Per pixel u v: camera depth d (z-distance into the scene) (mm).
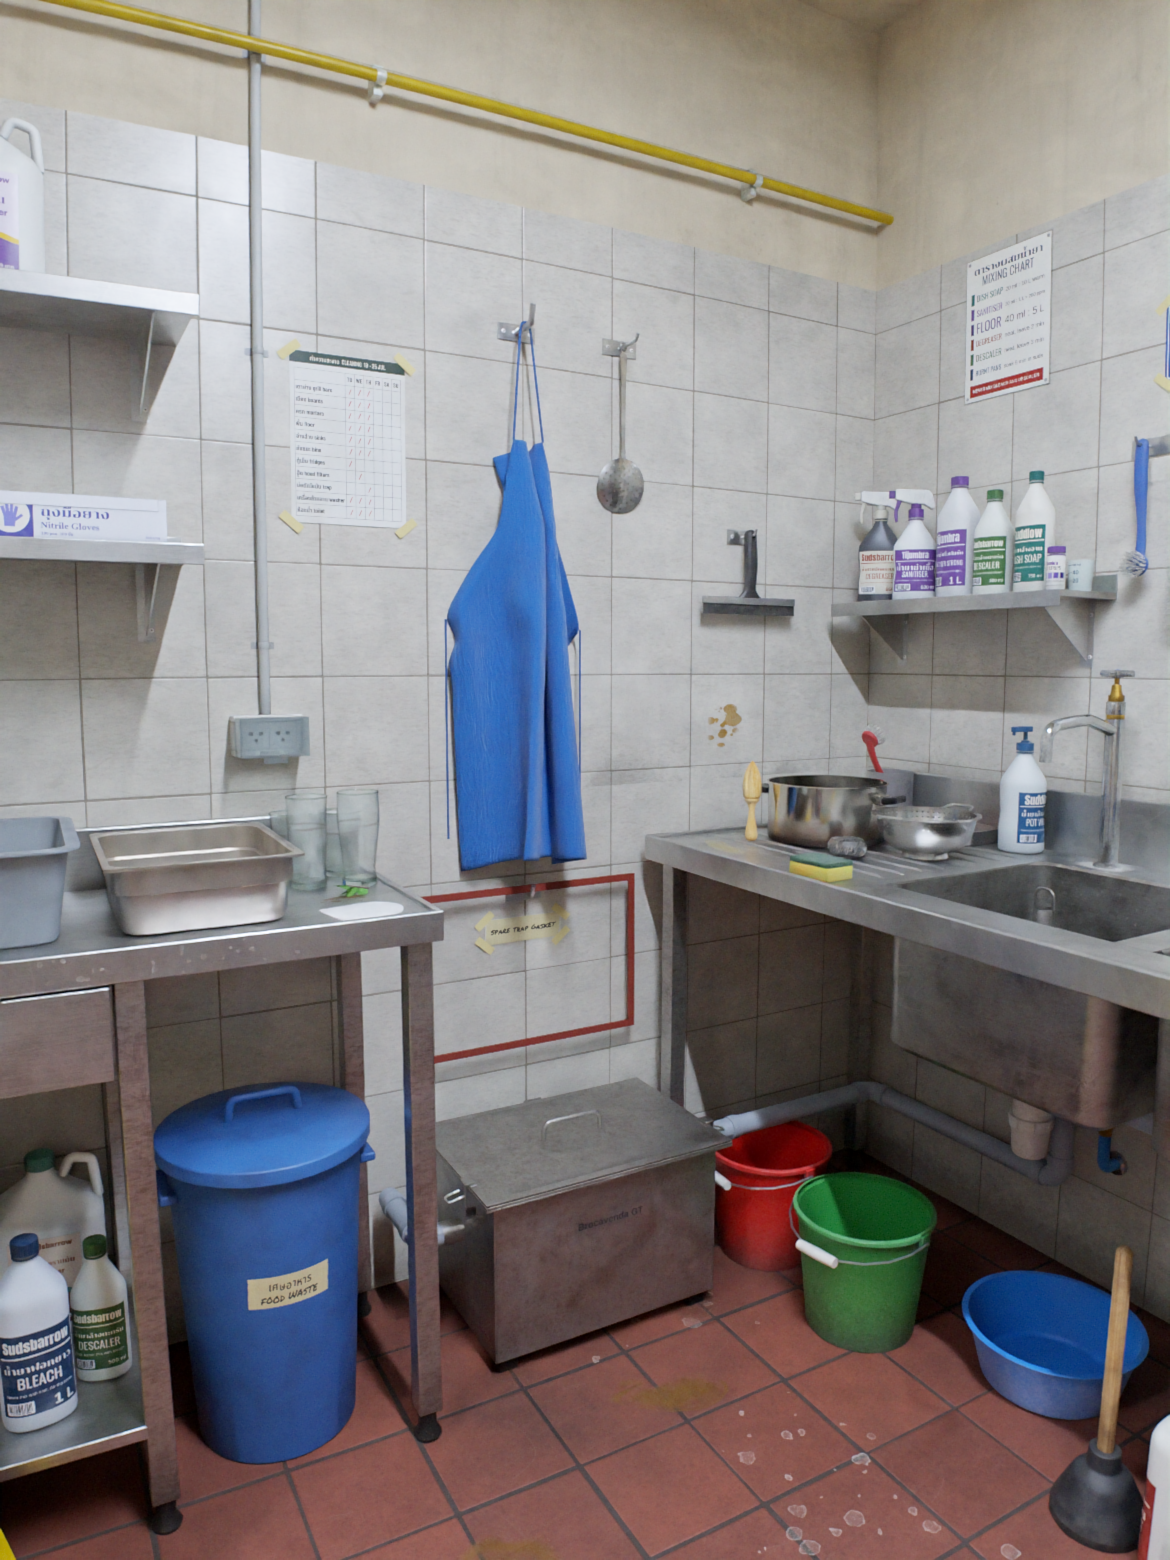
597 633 2113
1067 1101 1423
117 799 1699
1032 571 1955
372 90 1767
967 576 2095
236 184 1698
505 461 1960
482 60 1883
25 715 1621
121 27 1588
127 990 1318
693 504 2198
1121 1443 1568
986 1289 1836
